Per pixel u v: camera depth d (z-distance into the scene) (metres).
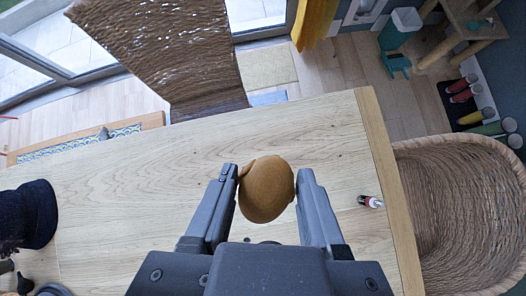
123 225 0.471
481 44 0.998
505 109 1.025
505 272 0.454
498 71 1.012
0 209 0.349
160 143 0.500
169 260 0.058
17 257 0.465
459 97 1.158
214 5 0.463
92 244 0.466
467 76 1.098
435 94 1.259
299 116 0.498
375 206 0.387
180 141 0.499
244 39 1.328
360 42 1.334
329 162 0.478
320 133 0.489
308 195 0.107
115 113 1.318
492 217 0.532
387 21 1.167
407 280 0.428
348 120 0.492
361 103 0.497
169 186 0.482
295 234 0.455
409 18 1.136
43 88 1.319
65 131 1.315
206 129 0.501
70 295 0.437
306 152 0.483
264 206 0.125
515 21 0.812
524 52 0.820
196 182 0.481
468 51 1.096
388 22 1.159
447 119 1.229
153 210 0.474
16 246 0.365
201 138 0.498
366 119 0.490
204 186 0.479
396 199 0.458
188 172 0.486
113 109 1.323
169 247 0.460
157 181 0.485
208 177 0.482
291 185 0.133
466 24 0.853
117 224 0.472
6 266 0.435
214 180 0.111
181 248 0.069
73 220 0.477
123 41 0.485
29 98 1.366
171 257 0.059
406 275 0.430
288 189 0.131
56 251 0.466
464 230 0.629
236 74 0.731
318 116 0.496
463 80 1.089
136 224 0.471
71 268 0.457
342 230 0.453
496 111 1.084
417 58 1.266
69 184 0.493
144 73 0.605
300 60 1.326
